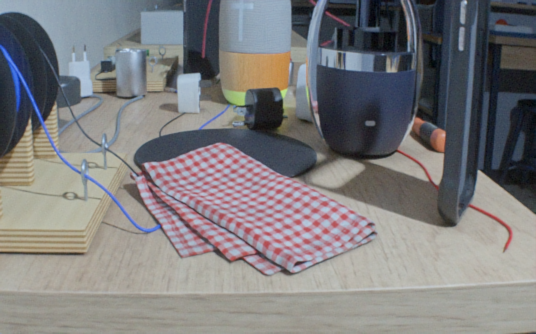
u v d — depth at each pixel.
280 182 0.414
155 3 2.067
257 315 0.304
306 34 6.516
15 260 0.322
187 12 0.880
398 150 0.558
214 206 0.380
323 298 0.305
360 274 0.321
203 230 0.358
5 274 0.305
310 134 0.614
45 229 0.326
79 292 0.293
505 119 3.244
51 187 0.391
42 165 0.438
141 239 0.357
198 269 0.322
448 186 0.377
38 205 0.359
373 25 0.530
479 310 0.315
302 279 0.315
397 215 0.405
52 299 0.293
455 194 0.375
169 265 0.325
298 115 0.672
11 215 0.342
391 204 0.425
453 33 0.357
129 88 0.767
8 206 0.355
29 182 0.391
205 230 0.357
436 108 3.388
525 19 3.123
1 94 0.332
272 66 0.715
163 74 0.873
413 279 0.316
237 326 0.304
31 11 0.713
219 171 0.442
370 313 0.309
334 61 0.511
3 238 0.324
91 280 0.305
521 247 0.356
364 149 0.522
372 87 0.500
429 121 4.703
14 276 0.304
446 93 3.187
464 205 0.414
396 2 5.832
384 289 0.307
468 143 0.437
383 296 0.308
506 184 3.322
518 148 3.291
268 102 0.612
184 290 0.300
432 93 4.609
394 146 0.532
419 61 0.531
